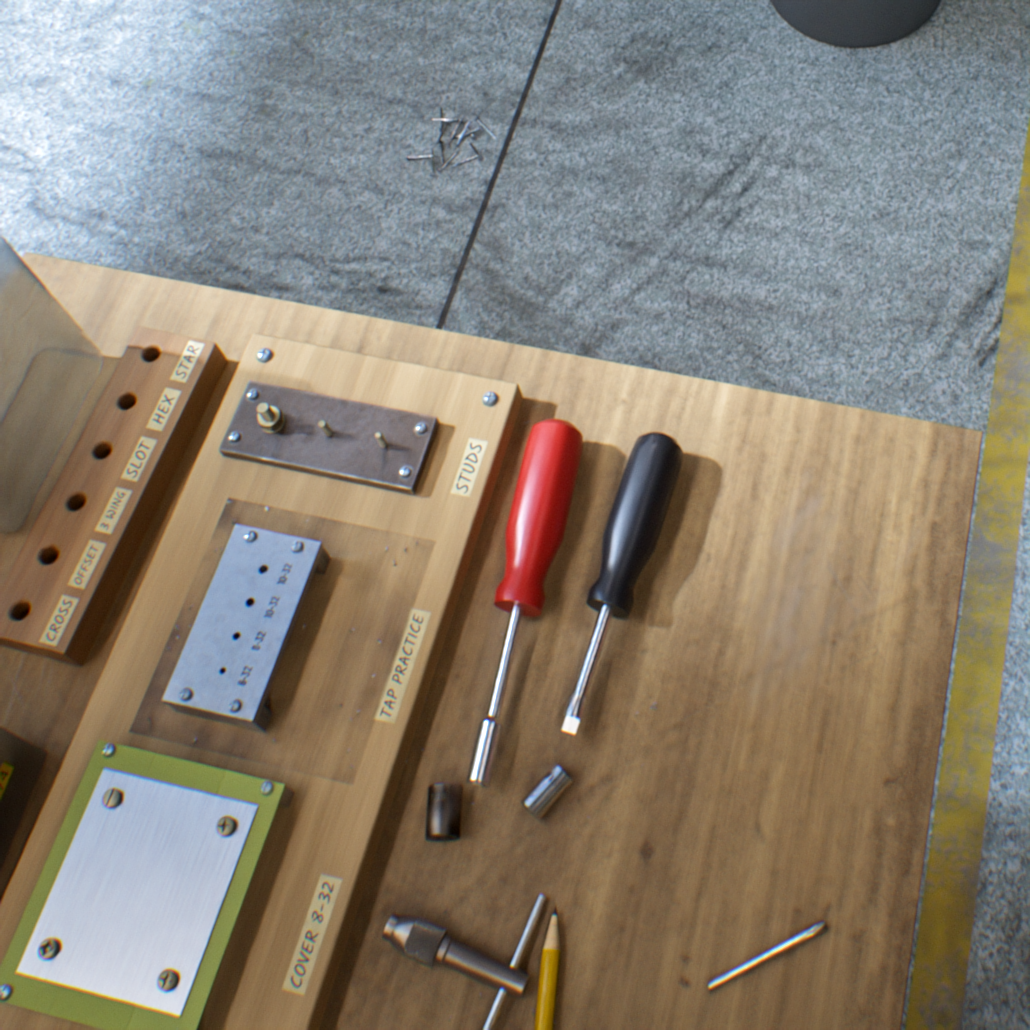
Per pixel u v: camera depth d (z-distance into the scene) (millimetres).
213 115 2006
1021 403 1730
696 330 1799
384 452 751
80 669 721
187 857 640
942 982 1405
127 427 768
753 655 713
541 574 720
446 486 748
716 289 1829
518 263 1860
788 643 716
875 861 661
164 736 685
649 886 659
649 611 727
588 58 2037
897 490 757
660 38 2052
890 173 1915
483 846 671
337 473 745
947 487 757
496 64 2037
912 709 697
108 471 755
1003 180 1902
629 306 1821
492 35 2066
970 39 2031
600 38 2056
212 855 641
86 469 756
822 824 671
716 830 671
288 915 642
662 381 795
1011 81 1989
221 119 2002
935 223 1870
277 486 751
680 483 763
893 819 671
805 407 784
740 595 730
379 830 669
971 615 1595
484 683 711
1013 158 1920
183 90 2032
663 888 658
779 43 2039
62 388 806
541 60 2038
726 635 719
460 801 673
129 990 613
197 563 730
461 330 1811
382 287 1848
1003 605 1600
